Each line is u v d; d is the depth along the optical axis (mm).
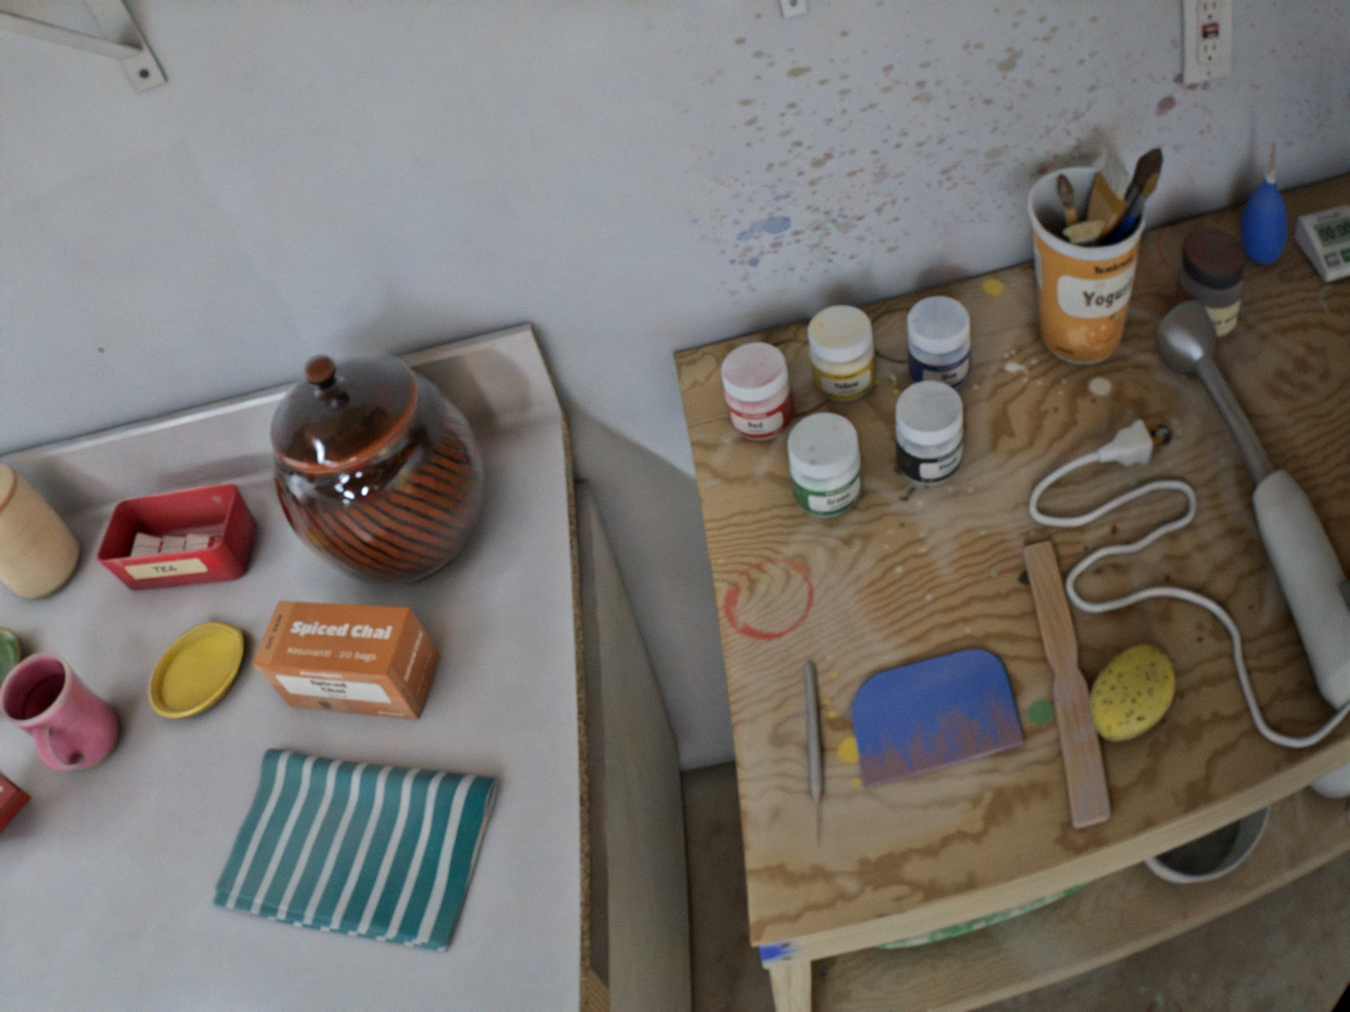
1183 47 703
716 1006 1270
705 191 892
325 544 902
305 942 735
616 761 947
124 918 805
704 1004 1280
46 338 1078
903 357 882
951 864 555
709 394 954
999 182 840
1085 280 713
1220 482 628
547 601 890
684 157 872
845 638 719
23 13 834
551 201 917
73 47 777
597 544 1106
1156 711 521
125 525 1124
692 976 1323
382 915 722
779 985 805
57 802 926
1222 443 648
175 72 865
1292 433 610
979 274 910
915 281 927
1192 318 680
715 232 919
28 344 1086
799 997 845
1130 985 954
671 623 1314
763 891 608
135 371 1098
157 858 842
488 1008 642
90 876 850
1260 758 468
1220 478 630
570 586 891
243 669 967
